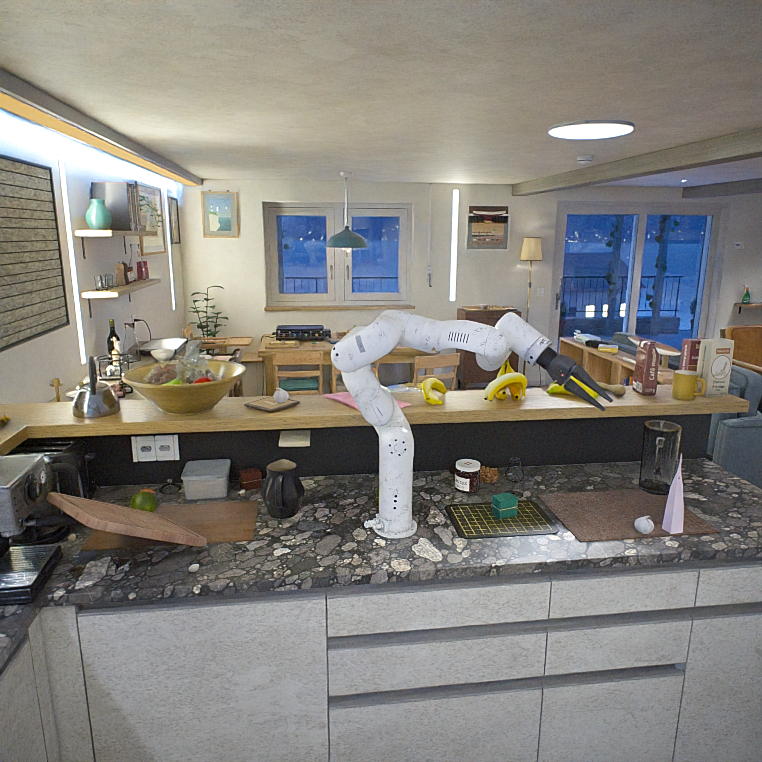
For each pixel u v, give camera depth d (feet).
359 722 5.329
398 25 5.128
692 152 11.505
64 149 10.507
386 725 5.375
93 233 10.881
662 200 22.209
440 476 6.944
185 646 4.928
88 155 11.698
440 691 5.530
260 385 20.497
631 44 5.601
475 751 5.576
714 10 4.743
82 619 4.753
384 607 5.093
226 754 5.221
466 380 21.555
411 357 17.657
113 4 4.694
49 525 4.731
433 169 16.566
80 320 11.016
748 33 5.277
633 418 7.296
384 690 5.286
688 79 6.845
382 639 5.326
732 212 22.682
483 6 4.689
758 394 12.683
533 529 5.693
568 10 4.762
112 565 5.049
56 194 10.112
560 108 8.460
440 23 5.073
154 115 9.147
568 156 13.641
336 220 21.228
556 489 6.609
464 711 5.454
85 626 4.770
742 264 23.226
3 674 4.115
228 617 4.920
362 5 4.684
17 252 8.587
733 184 19.595
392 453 5.359
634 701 5.695
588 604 5.369
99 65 6.417
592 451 7.326
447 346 4.710
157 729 5.073
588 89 7.344
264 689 5.122
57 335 10.006
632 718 5.740
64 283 10.030
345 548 5.345
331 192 20.579
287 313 21.329
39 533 5.308
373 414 5.310
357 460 6.944
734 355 19.104
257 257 20.749
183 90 7.524
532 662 5.429
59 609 4.711
